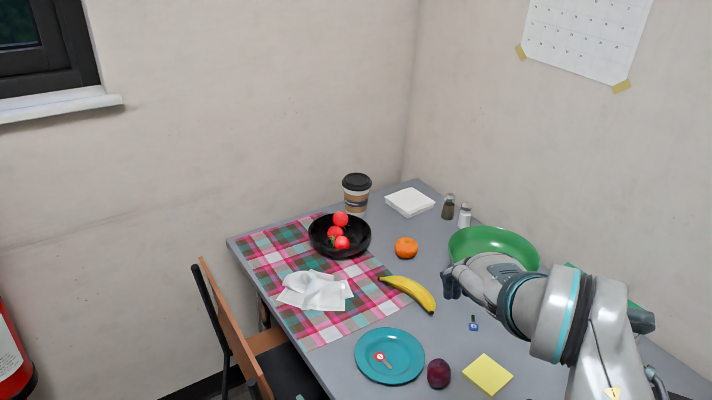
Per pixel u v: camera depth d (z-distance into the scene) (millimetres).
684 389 1025
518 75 1255
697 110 932
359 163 1671
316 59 1392
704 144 937
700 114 929
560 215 1261
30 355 1345
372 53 1486
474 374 1028
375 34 1460
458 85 1443
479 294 509
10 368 1158
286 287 1237
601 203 1153
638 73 1005
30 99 1096
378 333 1103
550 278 388
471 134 1451
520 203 1363
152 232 1369
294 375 1343
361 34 1434
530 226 1355
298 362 1385
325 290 1202
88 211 1244
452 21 1396
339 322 1147
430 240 1423
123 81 1144
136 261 1385
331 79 1451
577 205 1210
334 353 1072
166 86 1202
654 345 1122
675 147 982
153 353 1575
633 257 1122
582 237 1222
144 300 1461
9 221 1153
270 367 1360
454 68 1438
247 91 1324
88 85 1172
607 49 1044
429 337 1119
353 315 1167
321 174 1602
